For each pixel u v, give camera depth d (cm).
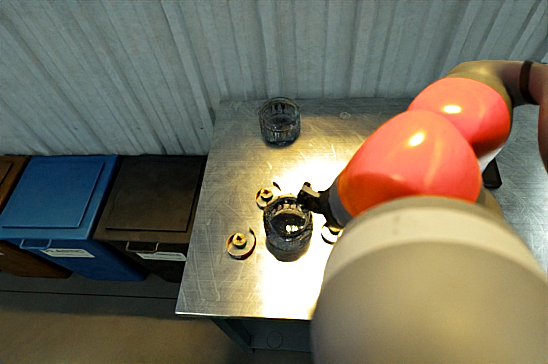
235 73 112.7
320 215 91.4
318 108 112.9
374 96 116.8
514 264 16.0
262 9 92.0
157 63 111.3
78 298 177.1
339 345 15.9
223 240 89.7
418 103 45.3
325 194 52.8
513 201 89.1
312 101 114.9
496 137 43.0
